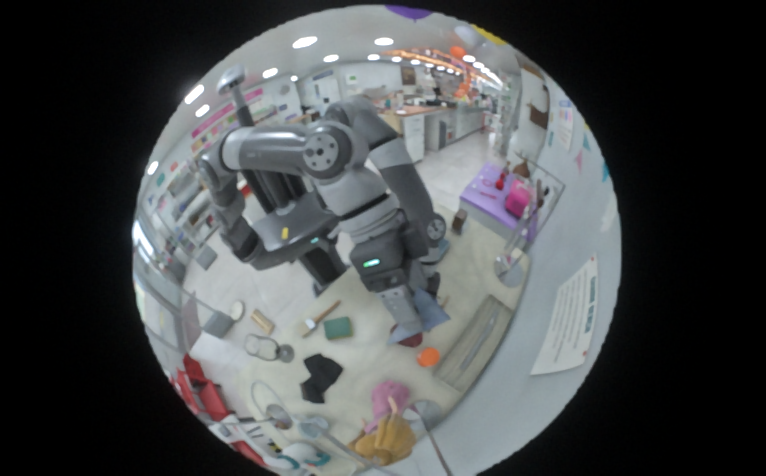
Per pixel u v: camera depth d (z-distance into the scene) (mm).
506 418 112
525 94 614
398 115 1789
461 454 96
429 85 4527
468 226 663
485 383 288
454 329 451
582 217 183
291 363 430
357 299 546
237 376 375
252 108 1911
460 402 309
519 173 1035
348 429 296
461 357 393
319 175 155
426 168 2472
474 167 2457
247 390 347
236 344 1200
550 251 360
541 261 411
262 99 1928
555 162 462
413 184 288
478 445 94
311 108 4271
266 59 668
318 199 555
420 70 3863
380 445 80
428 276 353
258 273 1691
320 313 514
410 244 187
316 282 1184
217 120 1469
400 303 188
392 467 156
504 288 491
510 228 656
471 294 504
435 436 225
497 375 268
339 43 982
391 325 487
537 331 233
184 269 1900
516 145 1163
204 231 2210
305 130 152
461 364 382
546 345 166
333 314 523
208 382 724
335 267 1152
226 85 139
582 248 167
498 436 82
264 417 284
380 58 2451
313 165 147
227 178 219
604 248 75
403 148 269
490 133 3808
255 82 1383
